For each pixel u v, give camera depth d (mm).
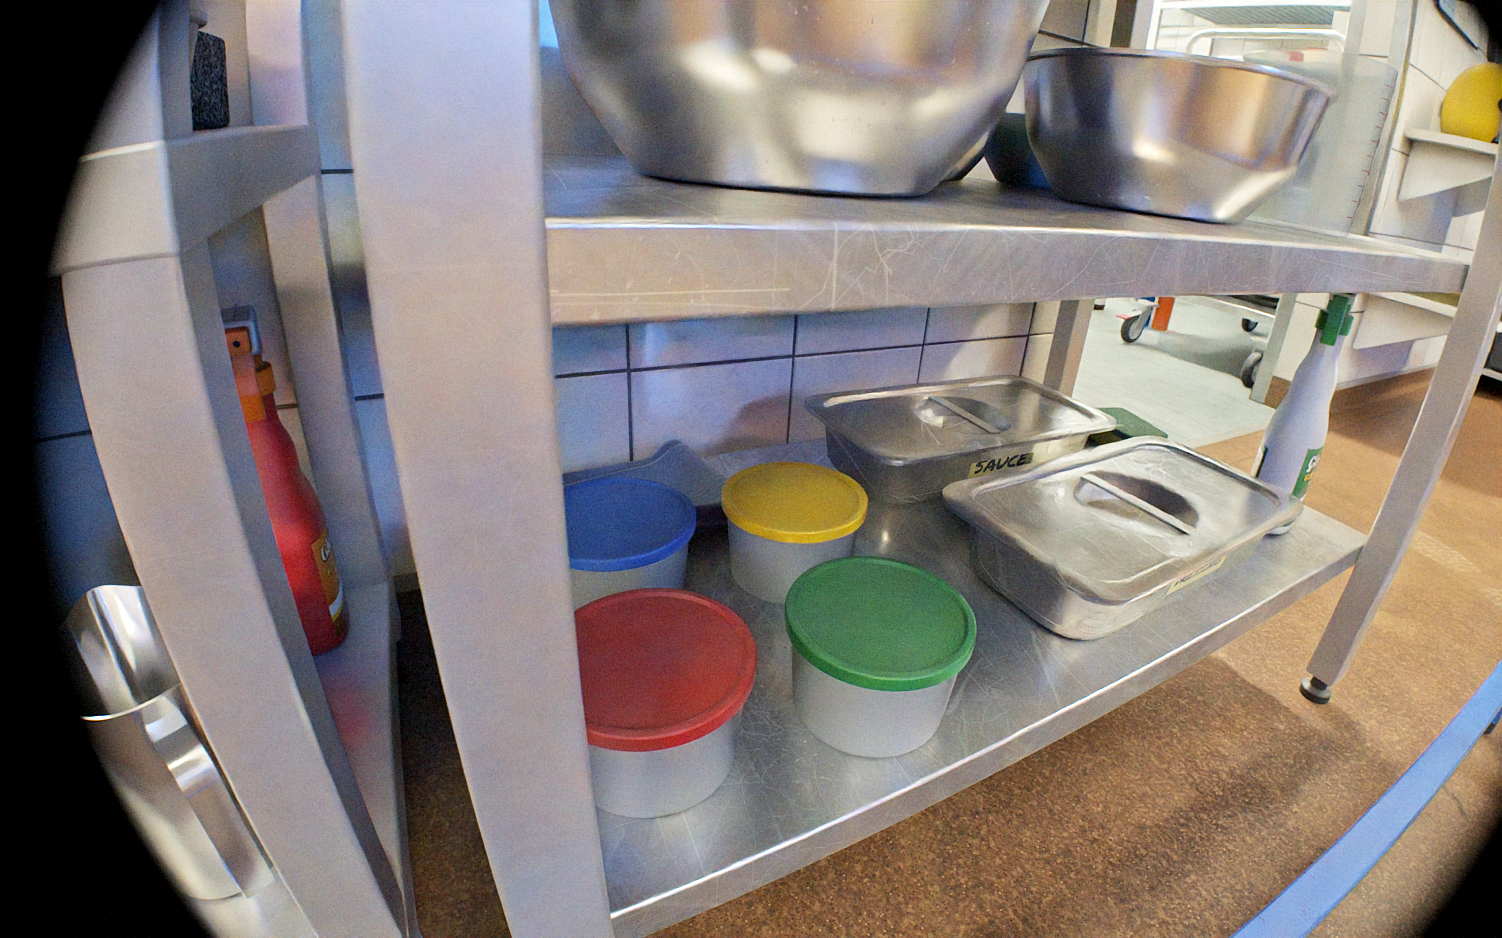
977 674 458
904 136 279
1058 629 490
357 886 285
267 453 456
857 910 491
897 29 241
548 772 191
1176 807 590
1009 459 695
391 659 519
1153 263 298
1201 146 367
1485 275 530
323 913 281
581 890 218
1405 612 893
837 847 358
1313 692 721
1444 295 1412
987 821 571
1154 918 490
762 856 327
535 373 147
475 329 137
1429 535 1118
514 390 146
